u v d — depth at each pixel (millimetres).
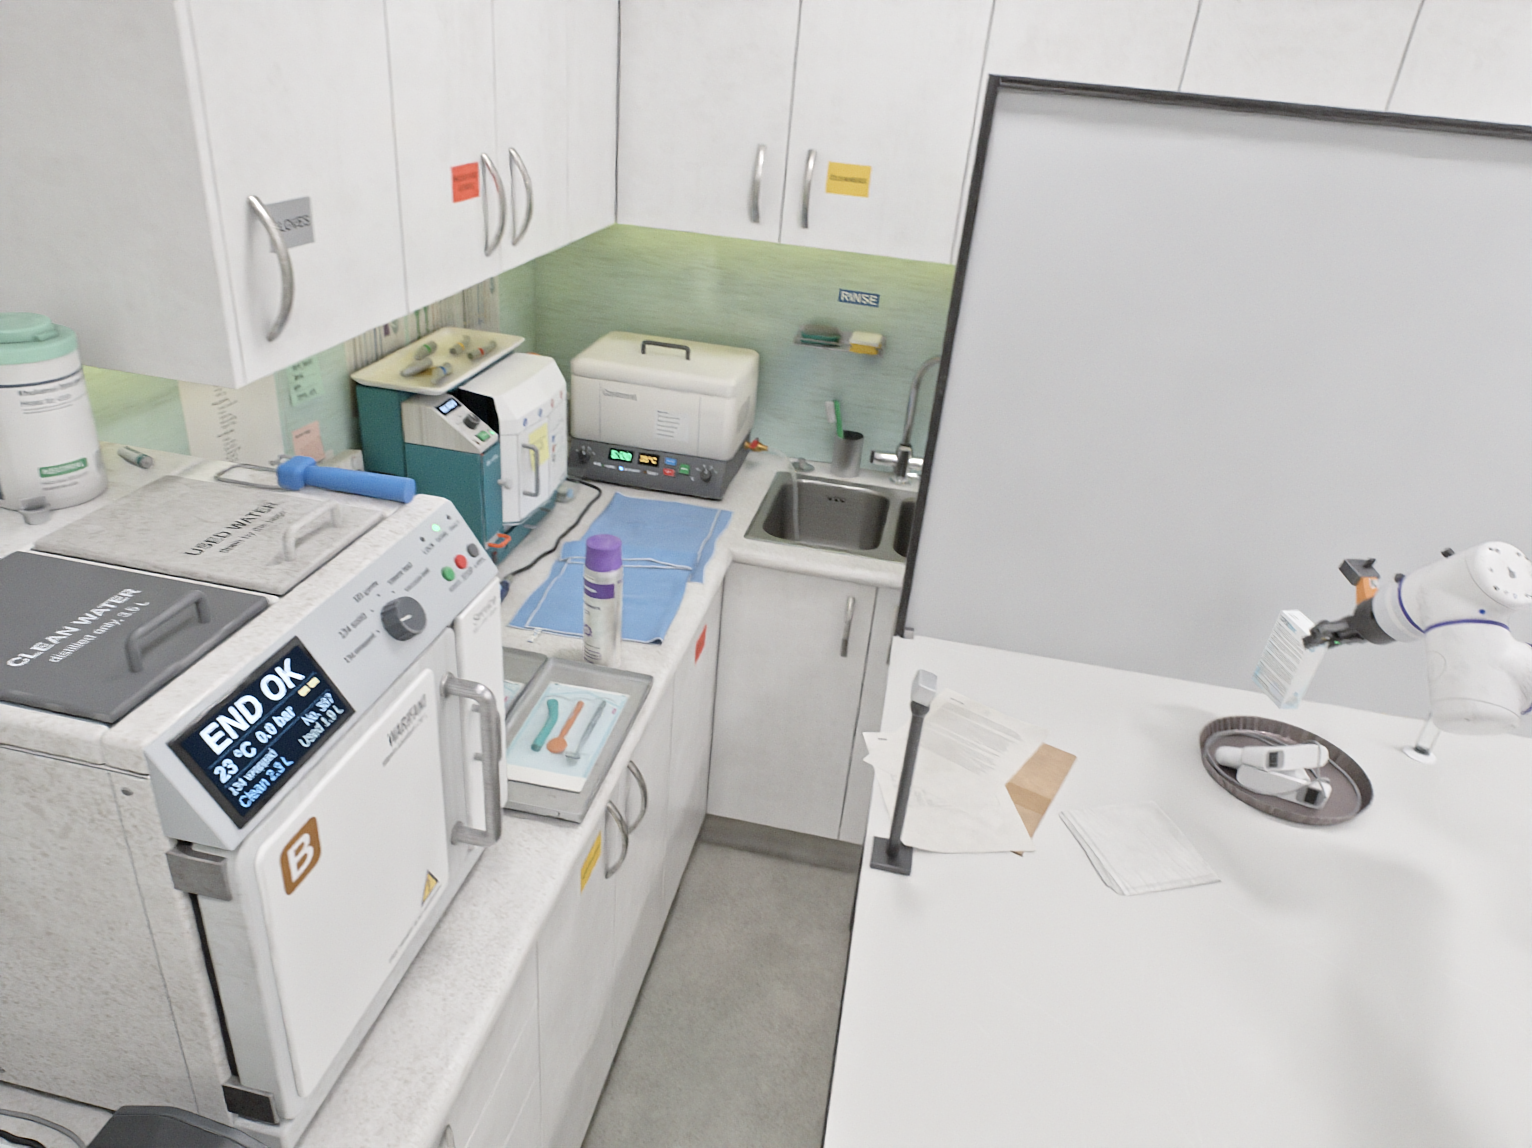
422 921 1129
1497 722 1341
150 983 866
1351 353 1697
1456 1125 1189
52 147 1006
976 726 1810
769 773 2463
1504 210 1568
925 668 1975
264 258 1095
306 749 859
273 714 844
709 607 2137
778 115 2030
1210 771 1743
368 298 1305
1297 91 1840
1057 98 1612
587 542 1651
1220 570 1904
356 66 1199
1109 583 1956
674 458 2400
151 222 1020
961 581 2011
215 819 768
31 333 991
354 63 1194
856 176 2051
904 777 1424
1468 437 1721
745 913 2446
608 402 2378
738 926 2408
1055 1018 1275
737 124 2053
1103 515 1899
